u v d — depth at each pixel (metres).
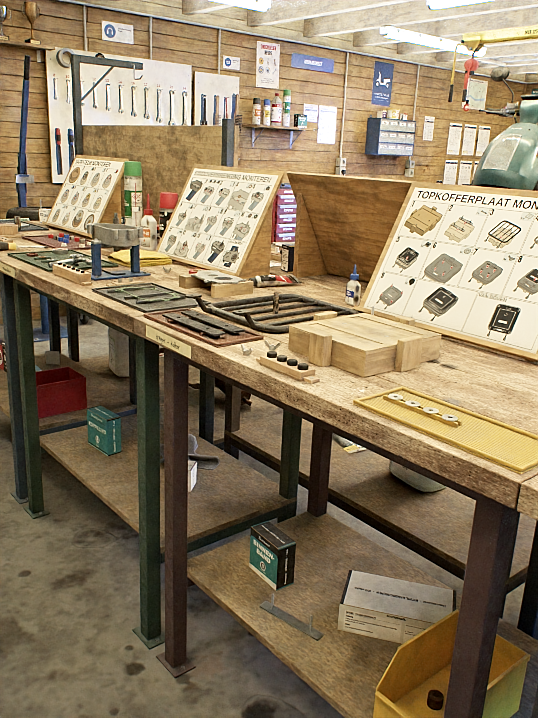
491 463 0.812
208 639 1.765
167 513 1.547
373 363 1.109
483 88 7.383
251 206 1.917
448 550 1.730
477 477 0.811
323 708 1.562
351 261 1.904
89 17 4.523
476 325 1.313
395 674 1.210
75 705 1.540
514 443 0.866
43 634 1.756
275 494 1.973
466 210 1.414
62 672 1.634
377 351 1.108
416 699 1.246
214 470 2.103
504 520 0.859
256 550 1.588
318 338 1.142
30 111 4.435
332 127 6.130
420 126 6.894
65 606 1.866
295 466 1.934
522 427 0.926
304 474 2.108
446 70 6.930
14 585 1.944
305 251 1.945
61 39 4.445
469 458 0.823
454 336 1.322
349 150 6.348
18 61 4.312
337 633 1.414
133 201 2.374
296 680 1.641
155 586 1.711
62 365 3.022
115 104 4.742
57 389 2.451
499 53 6.252
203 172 2.142
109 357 3.183
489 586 0.883
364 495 1.990
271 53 5.515
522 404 1.014
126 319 1.447
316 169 6.147
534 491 0.754
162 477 2.044
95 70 4.592
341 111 6.161
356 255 1.871
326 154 6.178
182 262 2.049
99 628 1.787
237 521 1.840
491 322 1.293
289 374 1.091
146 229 2.292
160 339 1.345
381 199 1.660
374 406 0.972
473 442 0.863
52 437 2.285
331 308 1.548
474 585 0.901
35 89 4.421
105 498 1.910
